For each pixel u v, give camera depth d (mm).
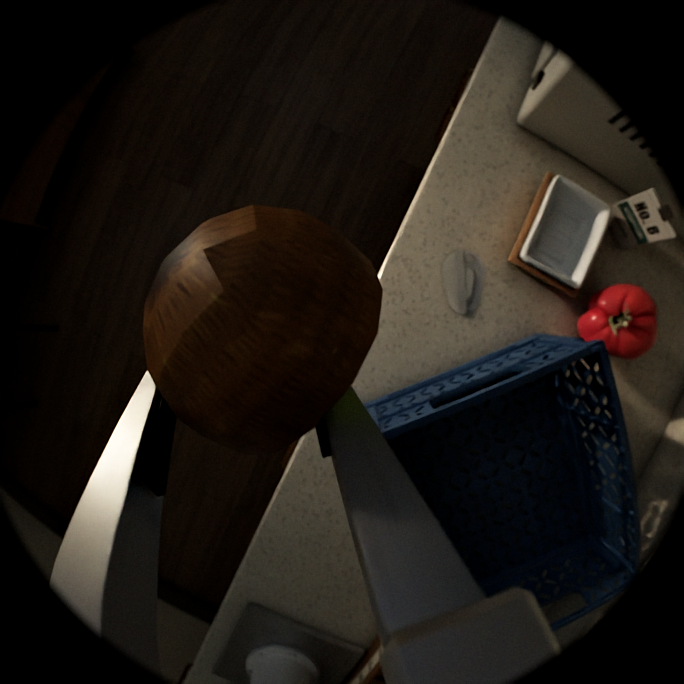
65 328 1386
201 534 1459
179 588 1503
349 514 51
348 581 466
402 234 411
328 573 466
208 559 1472
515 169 394
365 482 50
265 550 467
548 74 295
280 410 56
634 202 330
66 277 1361
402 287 418
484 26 1156
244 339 50
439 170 400
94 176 1306
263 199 1286
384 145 1241
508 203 400
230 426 57
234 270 51
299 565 467
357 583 466
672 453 387
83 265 1351
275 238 54
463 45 1175
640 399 417
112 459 57
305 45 1208
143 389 74
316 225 62
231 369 51
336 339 55
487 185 399
